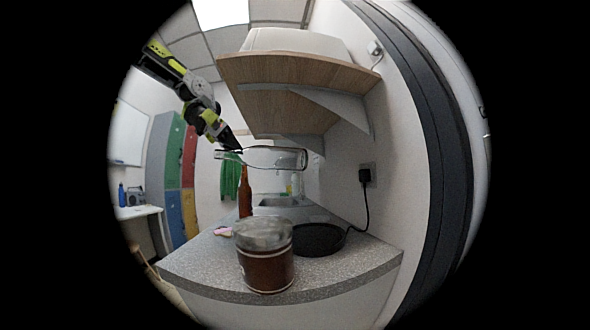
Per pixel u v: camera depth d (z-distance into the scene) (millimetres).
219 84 1604
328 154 642
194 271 117
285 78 264
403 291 115
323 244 255
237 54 178
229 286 114
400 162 221
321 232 327
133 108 442
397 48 161
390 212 238
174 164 944
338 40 324
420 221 151
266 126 550
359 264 173
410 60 139
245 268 119
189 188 1200
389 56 193
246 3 502
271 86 284
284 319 105
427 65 107
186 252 162
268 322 98
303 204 798
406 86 177
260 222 173
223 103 1574
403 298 100
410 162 194
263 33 273
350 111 313
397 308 96
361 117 318
